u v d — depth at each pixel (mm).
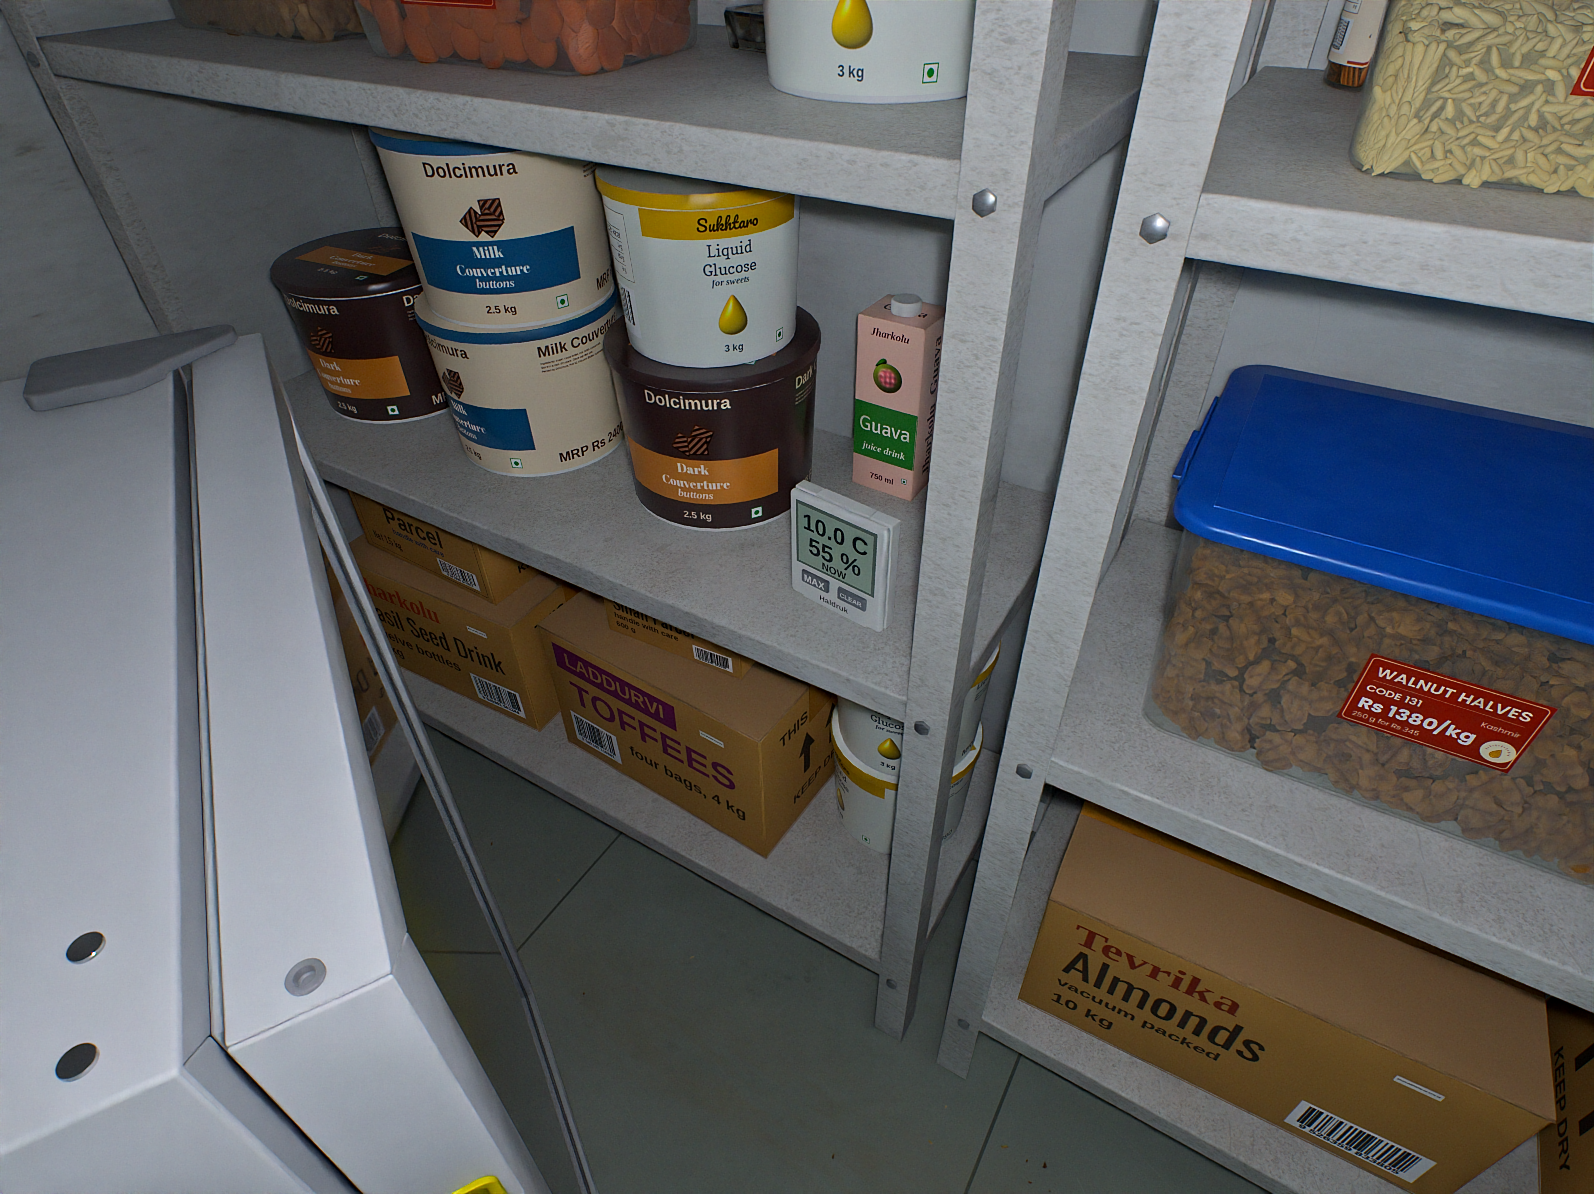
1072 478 516
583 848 1261
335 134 1209
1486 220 371
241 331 1187
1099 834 868
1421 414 640
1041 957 881
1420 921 569
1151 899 814
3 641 338
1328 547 522
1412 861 591
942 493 571
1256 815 621
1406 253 380
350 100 663
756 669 1024
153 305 1000
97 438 458
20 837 269
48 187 964
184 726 312
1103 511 517
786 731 996
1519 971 551
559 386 917
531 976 1118
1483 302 376
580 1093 1011
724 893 1203
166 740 298
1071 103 556
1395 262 384
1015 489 943
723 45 748
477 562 1111
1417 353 729
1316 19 619
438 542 1136
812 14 543
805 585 802
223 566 372
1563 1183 773
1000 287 475
